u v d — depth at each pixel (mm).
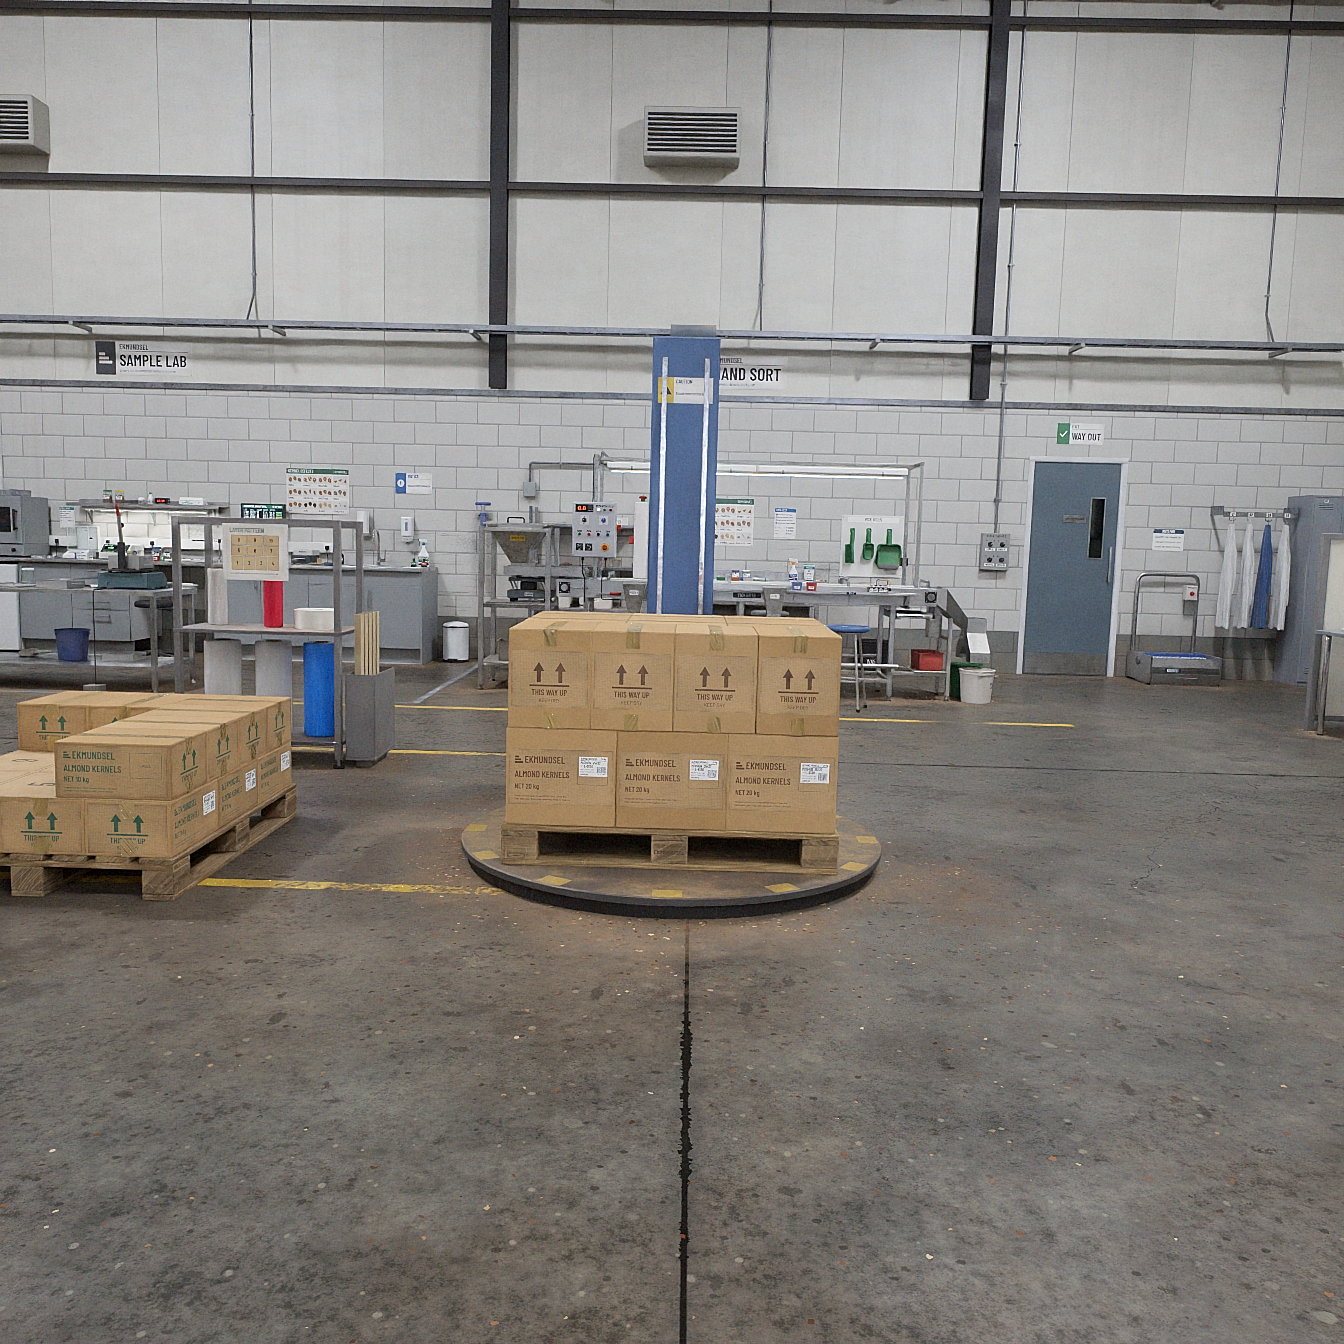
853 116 10819
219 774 4224
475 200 10985
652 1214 2139
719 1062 2767
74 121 10987
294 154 10975
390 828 4863
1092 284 10942
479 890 4051
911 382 11084
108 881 4045
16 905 3768
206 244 11089
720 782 4060
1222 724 8395
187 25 10864
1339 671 8109
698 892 3830
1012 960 3499
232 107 10939
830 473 9233
